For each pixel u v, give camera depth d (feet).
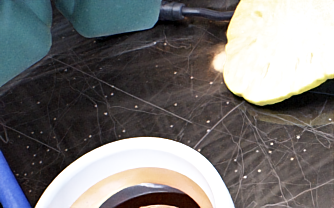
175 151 0.736
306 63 0.959
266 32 0.992
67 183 0.741
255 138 0.970
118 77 1.078
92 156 0.747
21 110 1.073
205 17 1.095
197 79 1.049
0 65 0.361
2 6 0.344
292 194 0.911
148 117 1.021
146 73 1.073
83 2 0.368
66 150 1.009
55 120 1.047
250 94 0.986
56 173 0.987
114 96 1.056
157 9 0.393
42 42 0.371
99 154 0.748
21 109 1.074
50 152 1.012
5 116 1.071
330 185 0.911
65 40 1.151
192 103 1.023
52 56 1.133
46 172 0.991
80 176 0.750
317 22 0.963
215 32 1.102
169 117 1.015
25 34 0.358
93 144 1.007
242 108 1.004
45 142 1.025
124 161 0.762
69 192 0.747
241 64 1.004
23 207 0.919
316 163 0.933
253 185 0.927
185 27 1.120
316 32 0.962
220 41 1.089
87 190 0.762
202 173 0.717
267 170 0.937
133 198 0.764
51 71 1.112
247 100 0.993
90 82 1.082
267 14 0.998
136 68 1.083
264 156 0.951
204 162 0.719
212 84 1.039
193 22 1.124
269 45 0.987
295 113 0.985
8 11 0.345
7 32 0.349
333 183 0.912
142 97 1.045
